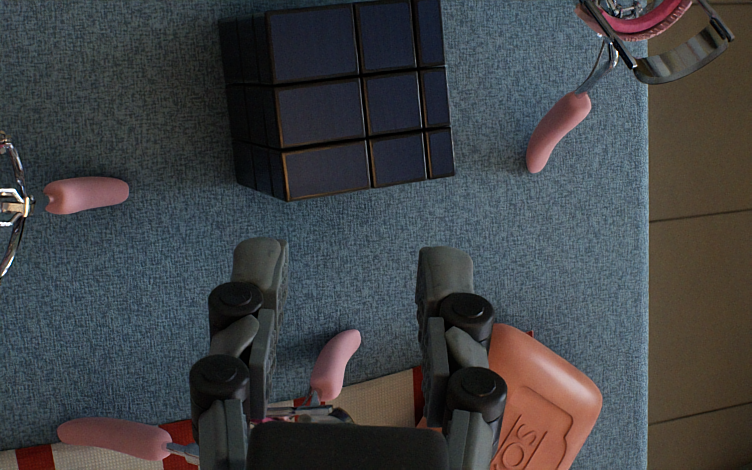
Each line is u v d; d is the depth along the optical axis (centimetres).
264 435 17.0
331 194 32.9
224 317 24.7
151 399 37.5
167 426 37.7
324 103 32.3
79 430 35.6
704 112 152.3
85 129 35.4
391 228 40.0
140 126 36.0
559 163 42.3
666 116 149.9
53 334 35.9
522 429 39.9
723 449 162.7
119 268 36.5
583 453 44.8
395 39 32.9
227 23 35.2
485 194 41.3
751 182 157.3
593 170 43.0
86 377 36.5
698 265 155.7
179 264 37.2
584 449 44.8
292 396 39.5
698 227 154.7
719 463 162.8
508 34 40.7
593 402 41.3
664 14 33.0
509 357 39.5
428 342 24.8
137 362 37.1
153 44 35.8
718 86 152.6
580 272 43.4
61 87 34.9
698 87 151.3
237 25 34.3
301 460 16.6
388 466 16.6
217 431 21.7
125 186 35.7
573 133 42.4
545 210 42.4
